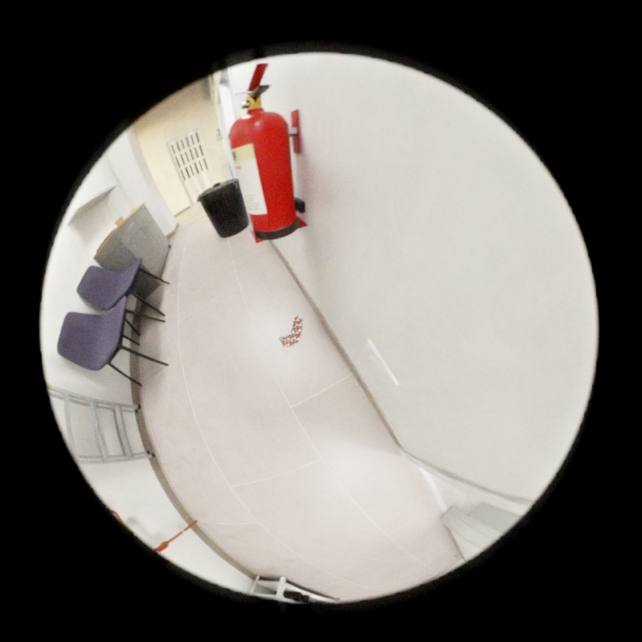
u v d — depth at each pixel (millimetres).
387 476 546
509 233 51
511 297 77
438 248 145
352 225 272
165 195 1436
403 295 252
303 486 538
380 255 254
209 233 1413
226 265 1133
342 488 531
